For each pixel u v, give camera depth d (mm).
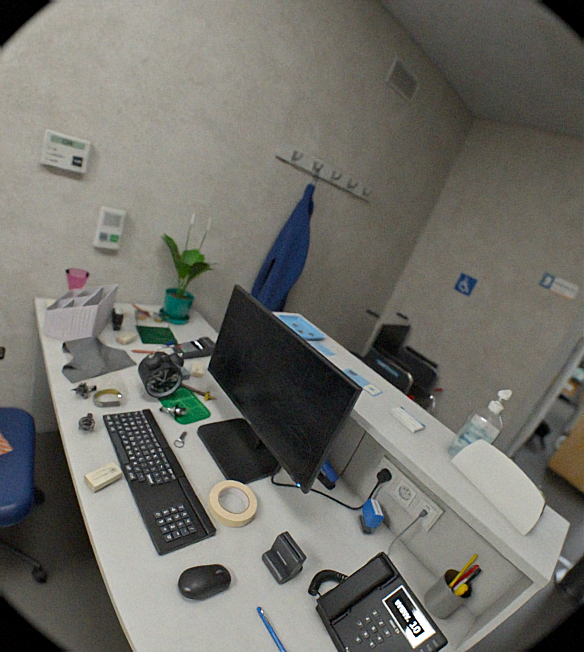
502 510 704
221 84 1412
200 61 1314
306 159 1850
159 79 1261
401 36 1823
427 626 575
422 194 2679
